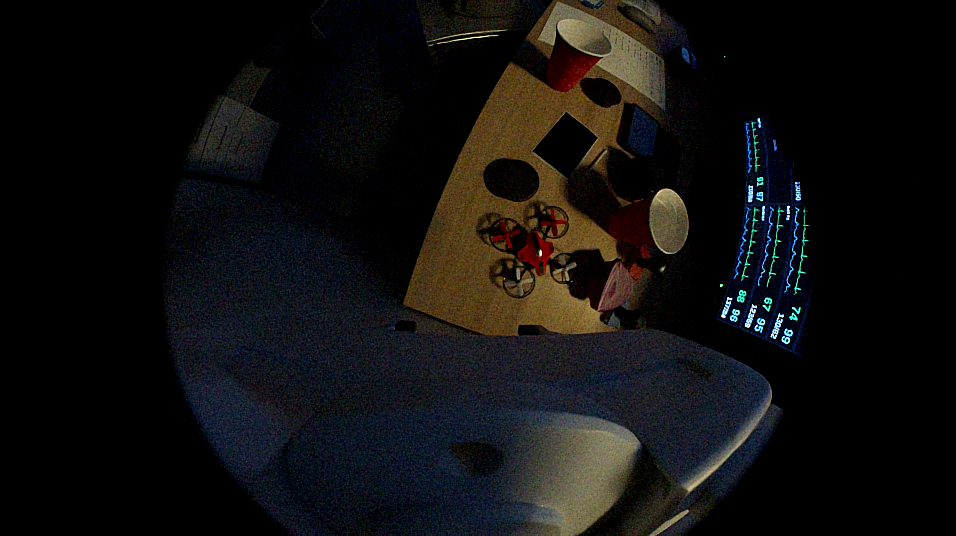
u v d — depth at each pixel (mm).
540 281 296
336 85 760
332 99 784
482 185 267
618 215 248
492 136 252
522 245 262
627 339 70
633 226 214
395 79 798
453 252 283
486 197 270
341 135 852
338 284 265
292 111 758
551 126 251
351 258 401
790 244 92
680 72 200
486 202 271
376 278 358
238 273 143
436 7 244
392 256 576
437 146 912
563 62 169
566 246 288
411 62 775
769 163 111
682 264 304
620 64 217
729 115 226
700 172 256
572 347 65
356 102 811
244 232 234
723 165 262
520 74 229
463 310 299
